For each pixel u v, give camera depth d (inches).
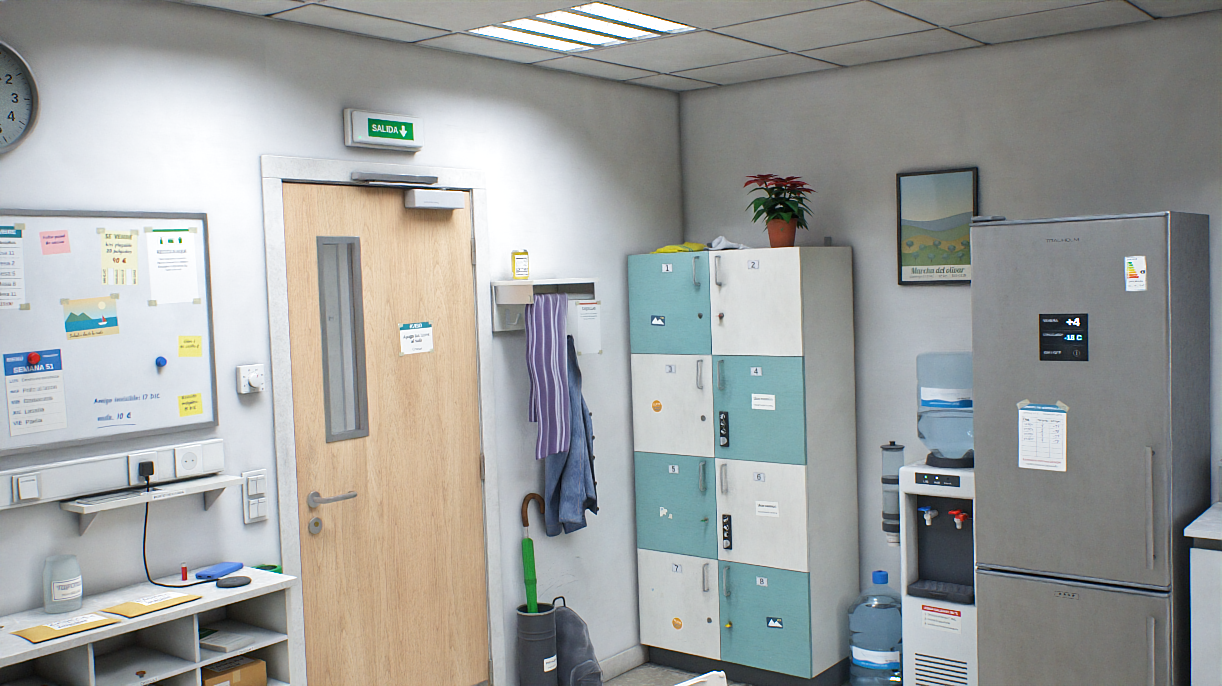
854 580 191.60
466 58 167.39
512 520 175.78
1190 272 146.82
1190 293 146.91
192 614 119.65
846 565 189.27
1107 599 142.85
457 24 147.59
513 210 175.45
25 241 117.73
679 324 190.74
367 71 153.06
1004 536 150.28
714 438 188.15
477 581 169.96
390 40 155.66
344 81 150.08
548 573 182.40
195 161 133.29
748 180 202.10
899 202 184.37
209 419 134.43
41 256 119.02
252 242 139.36
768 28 156.81
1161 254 136.49
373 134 151.28
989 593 152.01
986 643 152.71
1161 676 139.56
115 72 125.63
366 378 153.15
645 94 201.66
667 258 191.36
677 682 191.75
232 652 123.04
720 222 206.20
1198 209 158.65
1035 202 172.08
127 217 126.33
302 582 145.47
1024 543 148.73
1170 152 160.34
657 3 140.15
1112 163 165.09
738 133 202.72
